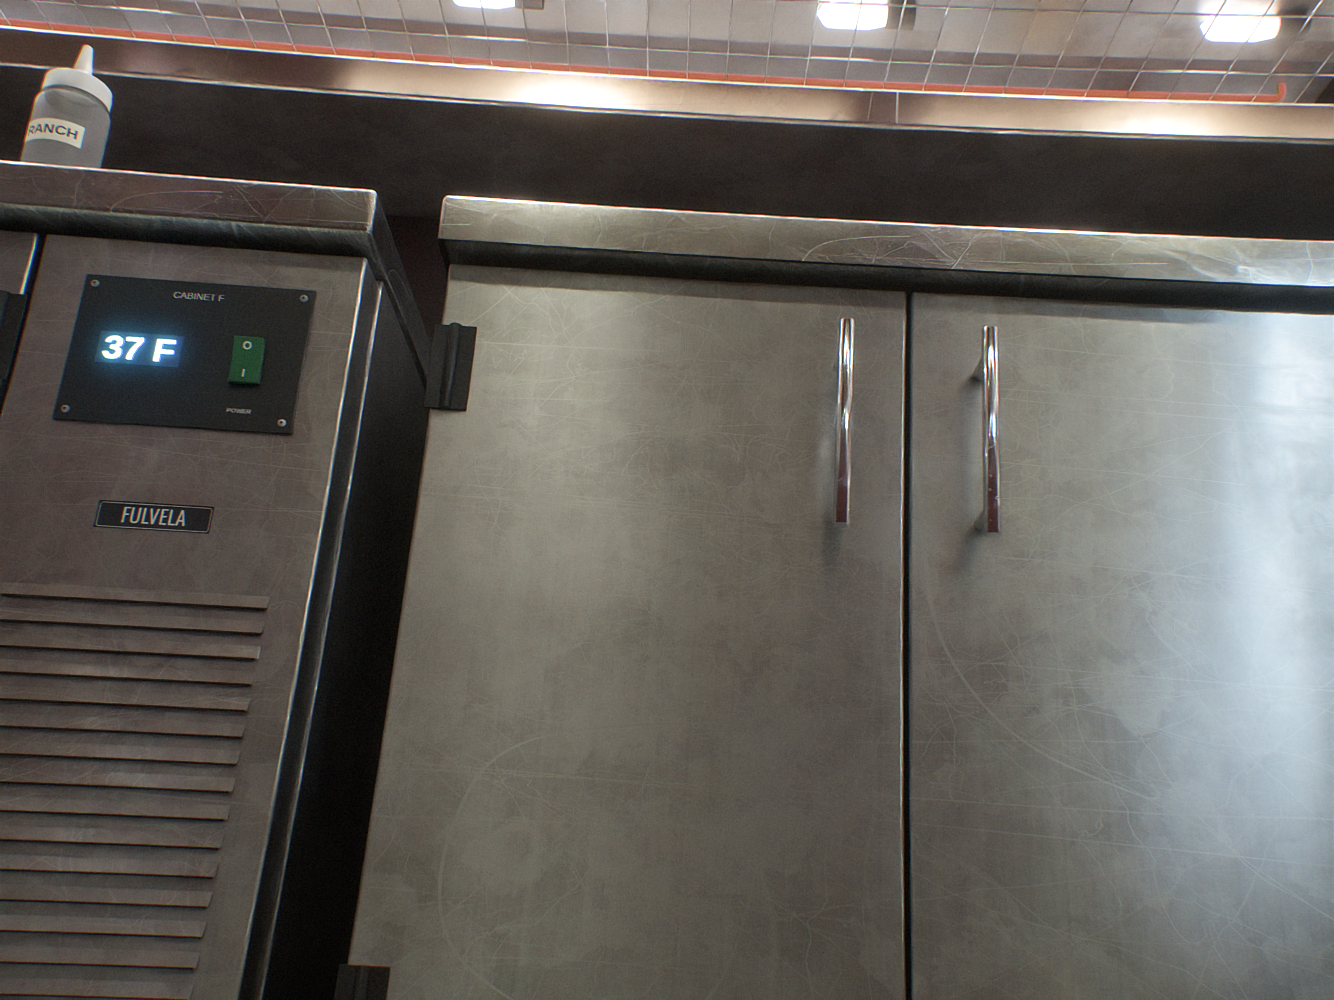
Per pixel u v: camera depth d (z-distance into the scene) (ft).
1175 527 3.270
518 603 3.200
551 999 2.905
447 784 3.056
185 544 3.250
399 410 3.969
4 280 3.489
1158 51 5.670
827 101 4.523
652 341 3.439
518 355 3.424
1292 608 3.204
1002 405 3.379
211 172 5.045
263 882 3.011
